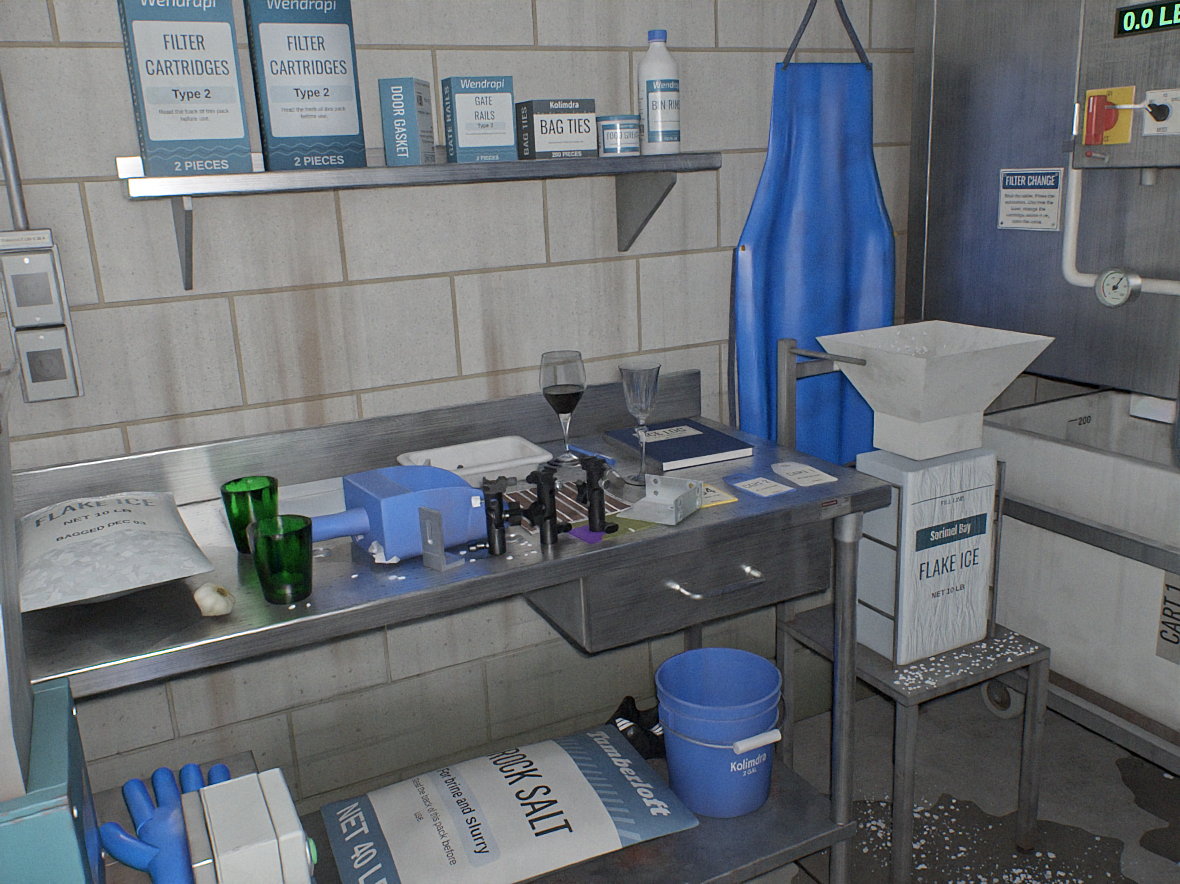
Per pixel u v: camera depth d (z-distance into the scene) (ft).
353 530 4.655
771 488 5.407
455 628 6.867
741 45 6.884
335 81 5.194
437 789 5.947
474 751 7.146
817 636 6.731
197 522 5.330
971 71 6.904
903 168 7.739
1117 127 5.482
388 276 6.142
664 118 6.102
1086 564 6.978
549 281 6.625
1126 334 6.175
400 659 6.733
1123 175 6.029
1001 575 7.680
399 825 5.691
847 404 7.667
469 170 5.354
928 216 7.459
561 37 6.305
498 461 6.107
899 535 6.021
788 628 6.910
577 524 5.007
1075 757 7.836
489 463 5.624
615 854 5.829
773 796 6.289
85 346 5.484
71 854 2.620
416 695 6.844
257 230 5.750
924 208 7.482
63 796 2.583
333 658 6.518
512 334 6.589
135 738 6.061
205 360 5.776
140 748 6.087
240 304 5.795
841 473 5.632
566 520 5.031
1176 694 6.517
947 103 7.134
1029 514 7.089
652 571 4.950
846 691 5.764
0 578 2.467
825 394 7.341
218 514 5.444
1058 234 6.493
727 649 6.533
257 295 5.826
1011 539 7.538
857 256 7.340
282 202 5.778
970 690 8.880
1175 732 6.529
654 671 7.711
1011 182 6.736
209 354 5.778
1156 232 5.900
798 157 6.884
